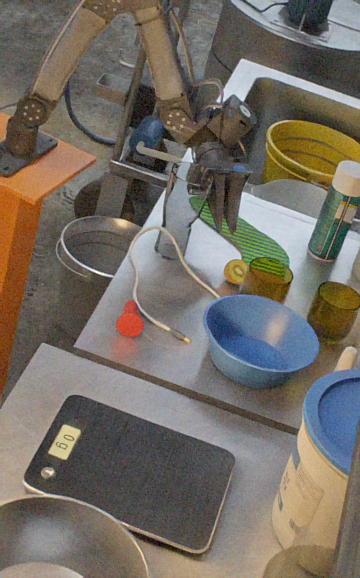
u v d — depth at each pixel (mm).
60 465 1389
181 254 1863
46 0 5021
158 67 1897
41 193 1970
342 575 809
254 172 2800
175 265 1893
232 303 1746
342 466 1252
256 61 3063
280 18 3045
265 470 1502
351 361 1691
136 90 3172
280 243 2039
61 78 1936
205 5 5475
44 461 1387
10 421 1456
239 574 1338
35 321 3094
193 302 1817
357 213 2786
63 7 5001
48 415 1484
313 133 2657
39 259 3342
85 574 1268
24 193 1956
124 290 1796
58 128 4045
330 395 1364
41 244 3409
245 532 1398
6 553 1247
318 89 2680
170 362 1674
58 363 1576
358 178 1923
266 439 1555
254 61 3067
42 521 1257
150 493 1388
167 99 1926
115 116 4236
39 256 3353
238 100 1955
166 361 1674
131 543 1229
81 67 4521
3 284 2162
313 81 3049
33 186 1982
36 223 2172
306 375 1732
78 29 1879
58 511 1256
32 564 1267
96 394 1543
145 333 1717
